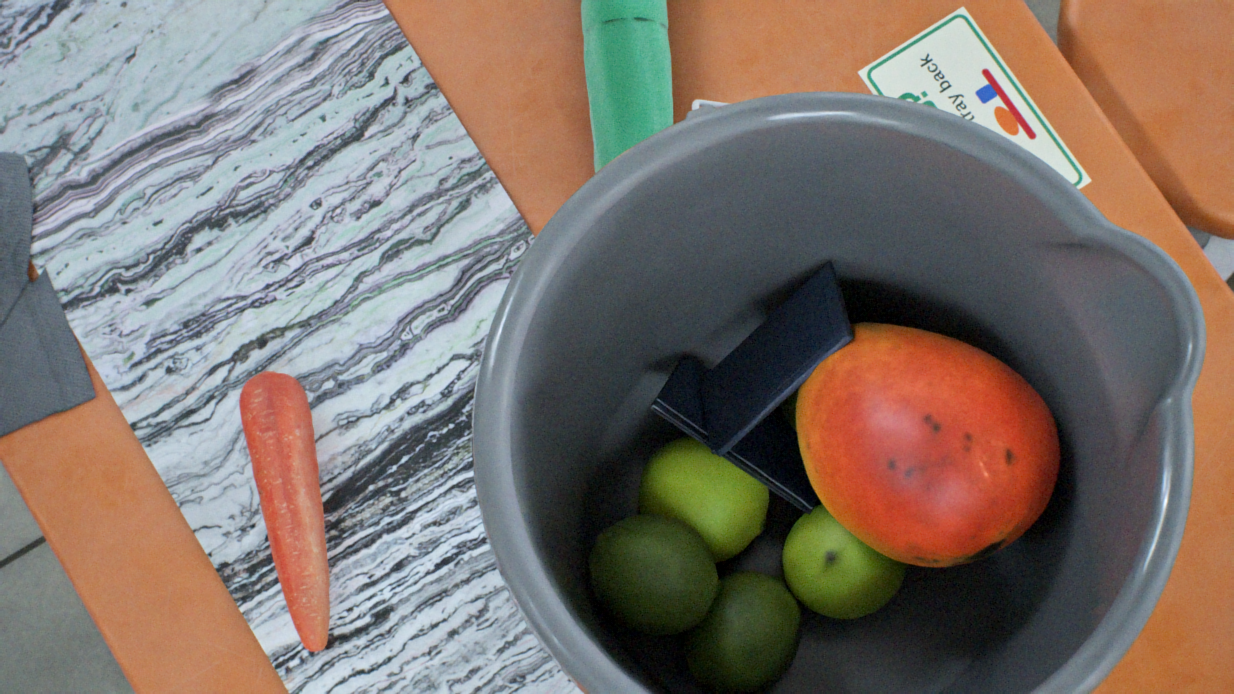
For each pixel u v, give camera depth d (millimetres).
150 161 1692
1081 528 1495
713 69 1705
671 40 1710
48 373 1659
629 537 1529
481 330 1661
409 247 1675
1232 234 2002
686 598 1524
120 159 1692
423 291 1667
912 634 1606
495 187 1684
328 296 1668
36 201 1686
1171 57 2025
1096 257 1439
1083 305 1464
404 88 1701
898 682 1598
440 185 1685
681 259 1536
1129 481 1431
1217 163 2002
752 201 1507
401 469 1639
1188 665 1605
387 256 1674
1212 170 2001
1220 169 2001
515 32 1713
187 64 1708
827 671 1601
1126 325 1446
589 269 1461
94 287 1671
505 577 1378
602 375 1567
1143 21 2032
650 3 1669
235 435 1646
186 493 1637
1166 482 1387
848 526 1513
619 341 1561
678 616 1528
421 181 1686
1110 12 2033
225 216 1682
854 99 1438
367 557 1626
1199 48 2027
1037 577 1550
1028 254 1475
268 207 1683
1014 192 1441
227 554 1627
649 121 1649
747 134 1440
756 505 1574
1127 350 1448
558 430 1518
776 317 1583
